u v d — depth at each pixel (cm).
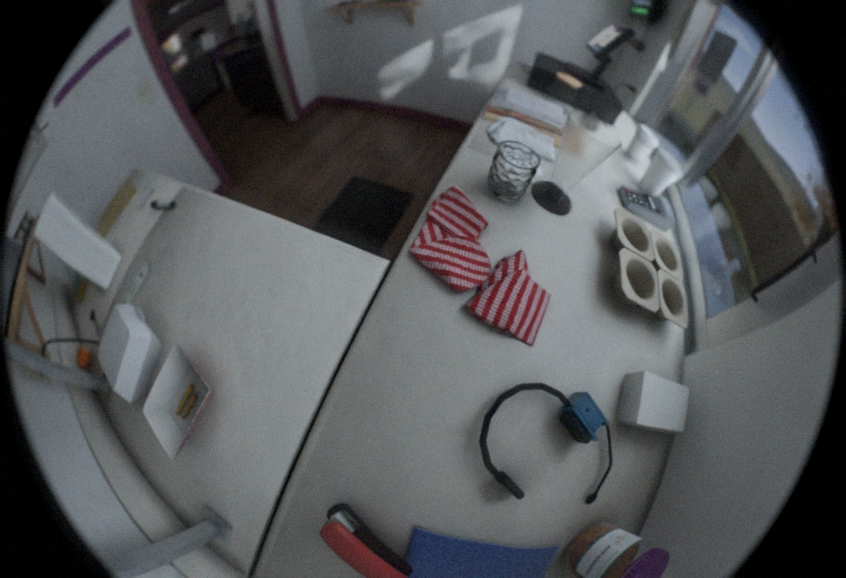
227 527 19.3
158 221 40.2
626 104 79.9
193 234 38.9
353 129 195.5
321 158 178.6
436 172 175.4
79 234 19.5
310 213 156.2
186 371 28.3
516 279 34.9
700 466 17.2
